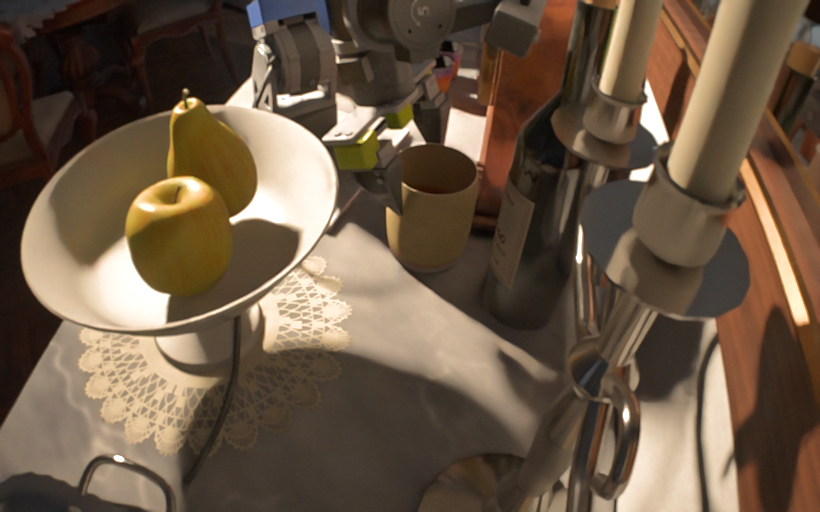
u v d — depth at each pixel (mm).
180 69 2763
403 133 702
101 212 429
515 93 570
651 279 155
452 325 506
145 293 386
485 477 385
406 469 408
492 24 339
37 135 1371
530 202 407
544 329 508
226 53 2437
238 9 3408
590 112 272
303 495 387
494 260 478
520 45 342
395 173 448
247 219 446
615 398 181
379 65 426
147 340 471
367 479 400
